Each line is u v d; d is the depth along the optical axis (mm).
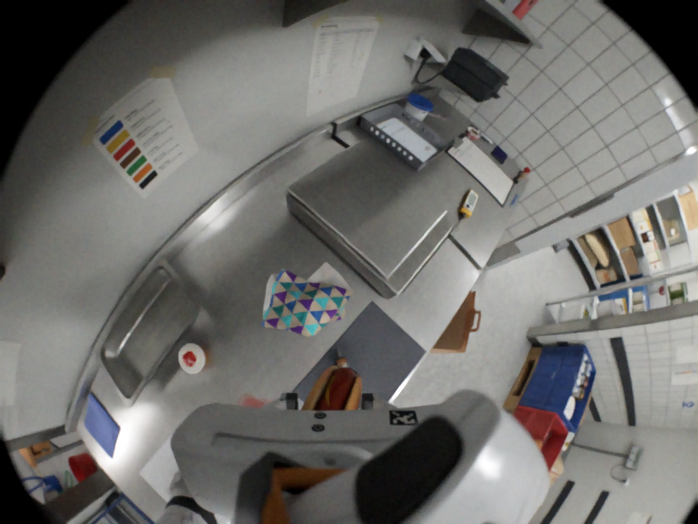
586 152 541
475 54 434
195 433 97
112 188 191
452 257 635
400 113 671
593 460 1342
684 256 851
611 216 689
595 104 338
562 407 1125
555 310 2014
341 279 539
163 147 235
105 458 271
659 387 707
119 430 318
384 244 474
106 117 93
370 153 508
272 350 477
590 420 1751
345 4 181
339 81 427
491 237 697
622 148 373
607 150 446
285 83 327
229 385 439
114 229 247
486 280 1767
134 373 367
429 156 680
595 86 271
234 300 470
